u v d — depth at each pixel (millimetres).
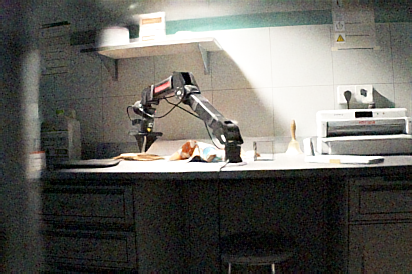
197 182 2016
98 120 2177
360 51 1899
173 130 2095
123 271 1389
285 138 1957
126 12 2130
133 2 2121
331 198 1702
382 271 1215
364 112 1691
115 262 1394
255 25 1997
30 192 258
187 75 1637
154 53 2046
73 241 1425
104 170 1388
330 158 1335
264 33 1990
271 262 1404
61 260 1439
